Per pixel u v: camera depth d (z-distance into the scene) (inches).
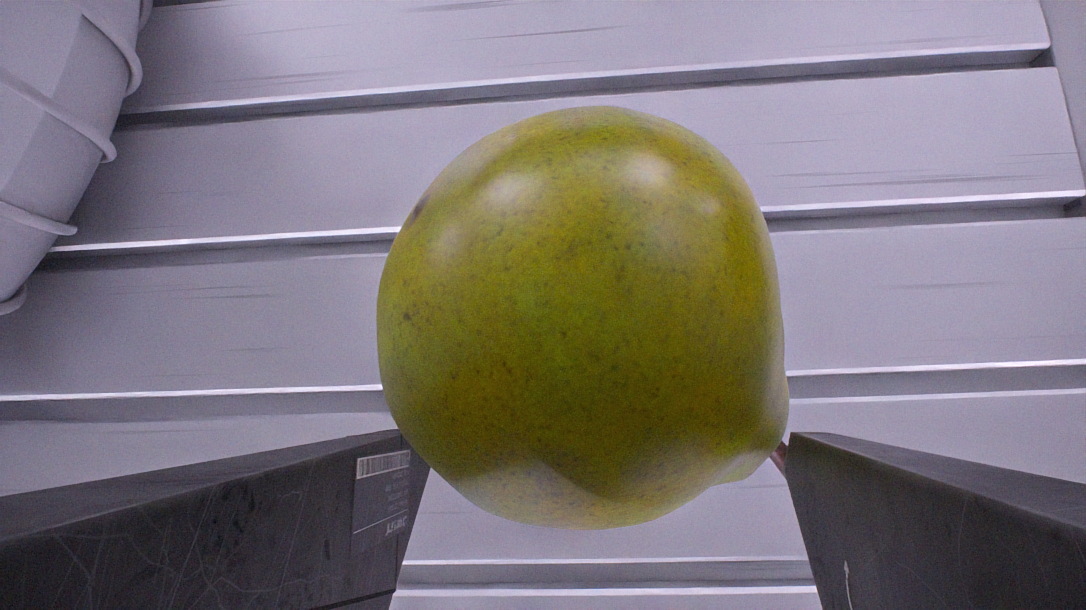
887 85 8.86
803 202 8.60
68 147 7.83
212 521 2.22
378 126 9.46
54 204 7.98
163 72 10.04
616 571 8.21
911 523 2.46
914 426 7.83
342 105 9.98
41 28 10.22
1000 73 8.75
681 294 2.83
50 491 2.13
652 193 2.97
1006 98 8.66
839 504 3.29
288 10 10.08
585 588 7.85
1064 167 8.37
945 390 8.33
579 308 2.80
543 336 2.82
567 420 2.85
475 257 3.01
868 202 8.53
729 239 3.01
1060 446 7.62
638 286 2.82
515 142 3.36
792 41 9.15
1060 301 7.99
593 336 2.80
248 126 9.67
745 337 2.99
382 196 9.20
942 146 8.59
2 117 9.89
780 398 3.96
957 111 8.68
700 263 2.89
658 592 7.70
